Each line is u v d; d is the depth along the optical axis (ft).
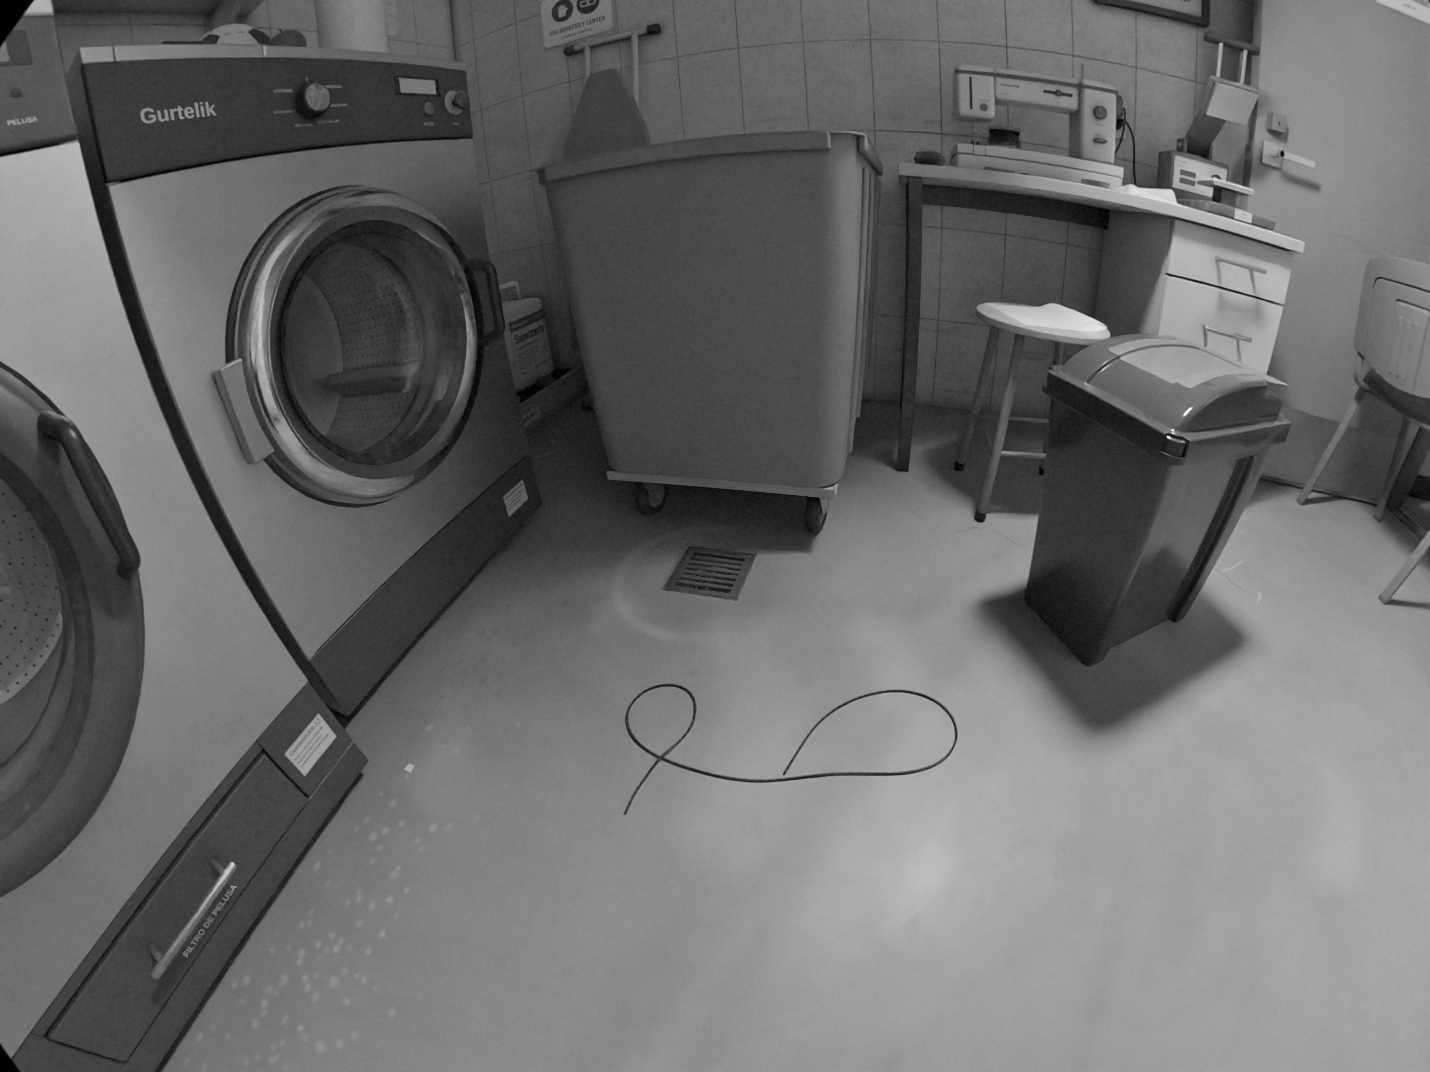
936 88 3.805
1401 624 2.280
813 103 4.230
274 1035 1.158
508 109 4.858
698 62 4.202
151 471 1.182
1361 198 2.279
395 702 2.745
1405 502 3.639
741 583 3.482
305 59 1.436
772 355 2.939
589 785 2.336
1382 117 1.781
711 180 2.407
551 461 5.173
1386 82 1.592
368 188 2.003
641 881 1.943
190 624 1.371
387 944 1.606
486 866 1.970
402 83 2.006
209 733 1.426
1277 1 1.722
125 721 1.016
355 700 2.568
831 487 3.406
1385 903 1.051
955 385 5.535
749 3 3.702
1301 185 2.532
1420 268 1.724
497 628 3.251
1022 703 2.508
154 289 1.221
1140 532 2.051
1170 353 2.108
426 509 3.046
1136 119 3.282
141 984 0.890
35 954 0.579
